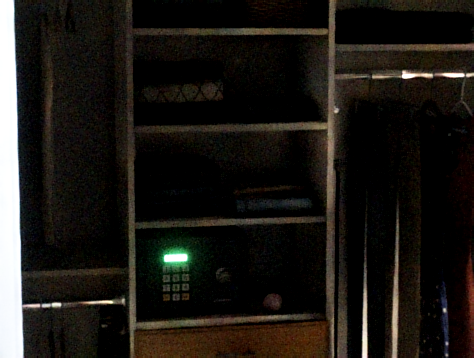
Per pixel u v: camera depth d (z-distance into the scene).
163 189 3.358
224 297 3.428
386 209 3.349
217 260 3.407
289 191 3.462
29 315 3.676
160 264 3.362
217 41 3.685
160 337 3.330
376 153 3.416
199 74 3.362
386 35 3.441
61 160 3.630
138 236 3.387
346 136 3.822
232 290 3.430
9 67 0.847
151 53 3.645
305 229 3.662
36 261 3.425
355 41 3.442
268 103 3.410
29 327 3.681
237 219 3.352
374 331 3.473
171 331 3.338
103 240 3.694
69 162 3.636
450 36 3.475
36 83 3.581
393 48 3.425
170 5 3.280
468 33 3.474
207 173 3.364
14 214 0.862
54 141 3.617
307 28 3.319
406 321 3.494
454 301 3.642
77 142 3.633
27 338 3.684
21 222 3.630
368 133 3.492
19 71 3.565
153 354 3.332
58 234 3.660
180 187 3.367
